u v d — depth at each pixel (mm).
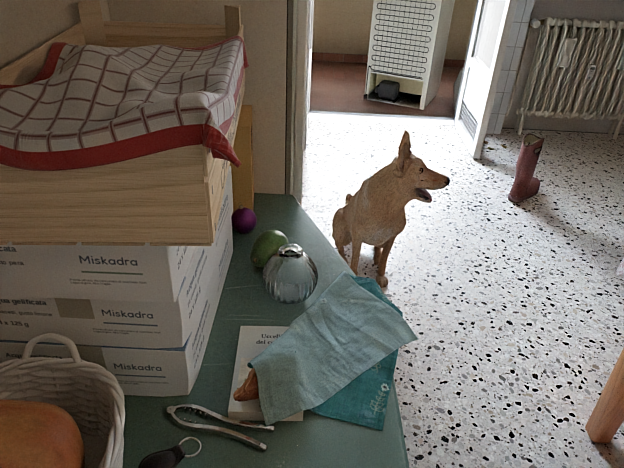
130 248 608
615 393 1436
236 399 728
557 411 1642
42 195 530
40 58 780
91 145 492
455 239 2472
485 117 3111
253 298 982
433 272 2240
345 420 758
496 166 3200
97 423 703
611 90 3531
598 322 2011
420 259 2319
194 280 750
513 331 1947
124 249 609
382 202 1791
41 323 705
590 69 3379
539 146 2627
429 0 3594
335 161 3159
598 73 3421
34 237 558
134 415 751
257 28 1120
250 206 1197
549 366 1804
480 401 1662
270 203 1293
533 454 1508
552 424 1599
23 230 552
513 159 3302
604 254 2418
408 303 2058
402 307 2036
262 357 754
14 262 621
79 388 684
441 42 3939
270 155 1287
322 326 921
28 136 491
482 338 1908
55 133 494
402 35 3788
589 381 1754
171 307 680
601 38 3299
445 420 1595
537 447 1528
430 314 2008
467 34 4989
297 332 858
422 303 2061
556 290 2171
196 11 1105
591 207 2803
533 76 3451
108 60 660
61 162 499
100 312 689
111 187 529
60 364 670
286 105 1214
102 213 545
